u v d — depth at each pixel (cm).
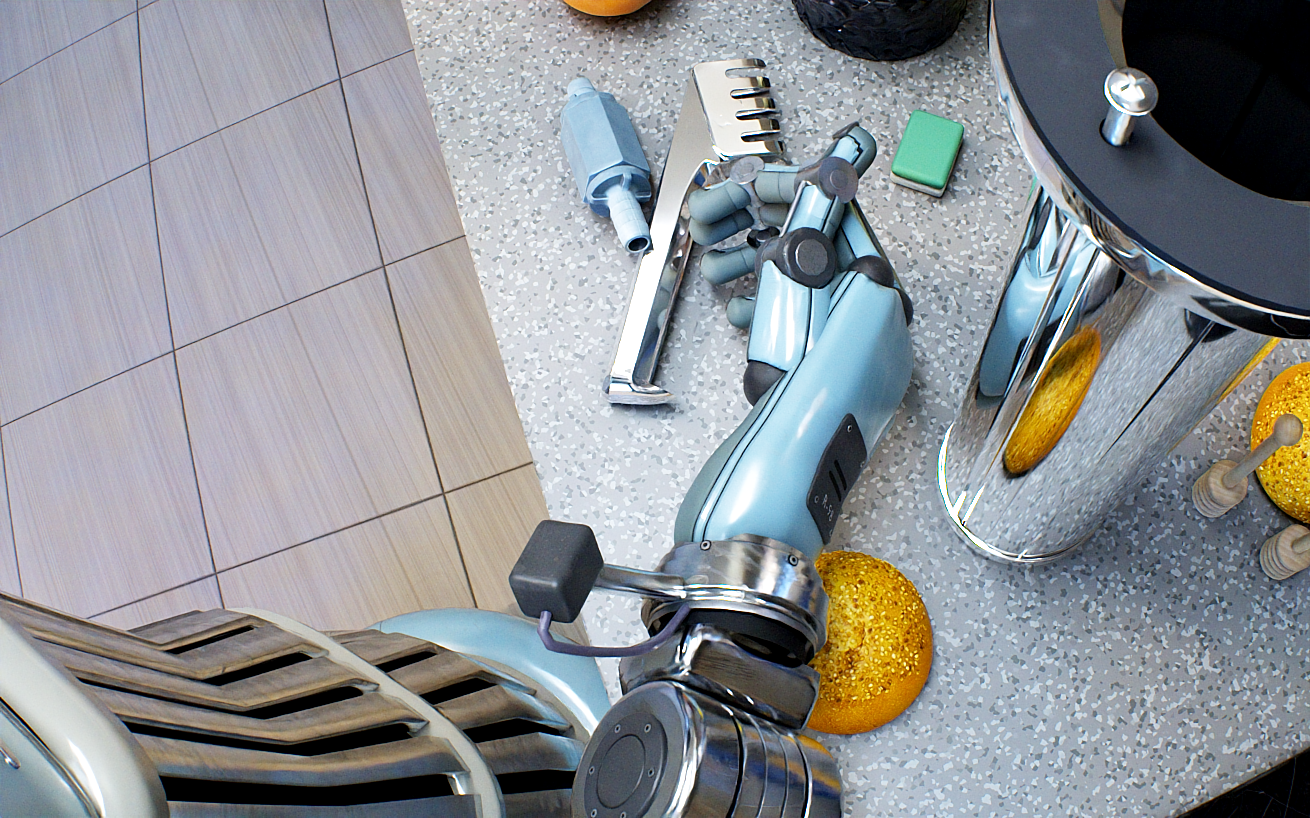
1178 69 27.4
